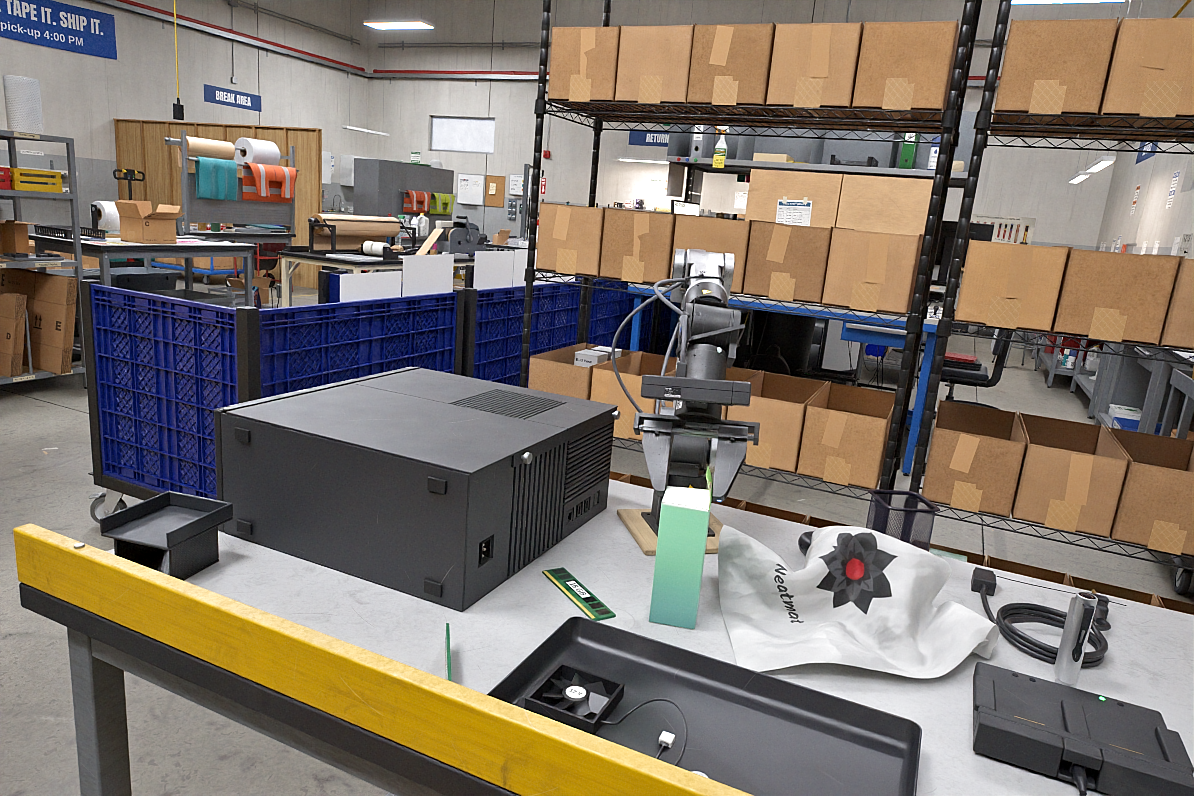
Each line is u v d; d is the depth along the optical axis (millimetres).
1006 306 1992
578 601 938
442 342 3547
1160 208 8013
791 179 4920
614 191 14659
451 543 884
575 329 4748
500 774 629
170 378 2759
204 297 6023
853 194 4783
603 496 1231
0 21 10325
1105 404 5971
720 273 1129
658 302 5968
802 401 2682
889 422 2247
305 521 976
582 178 14882
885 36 2001
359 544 944
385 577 936
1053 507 2035
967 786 682
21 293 4816
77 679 918
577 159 14856
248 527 1016
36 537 849
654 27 2247
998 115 1931
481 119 15643
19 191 4415
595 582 998
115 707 941
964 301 2031
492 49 15189
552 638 809
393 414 1054
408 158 16440
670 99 2264
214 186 6574
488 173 15708
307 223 10705
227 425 1004
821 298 2198
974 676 793
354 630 841
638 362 2885
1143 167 9268
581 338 2981
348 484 934
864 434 2198
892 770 688
